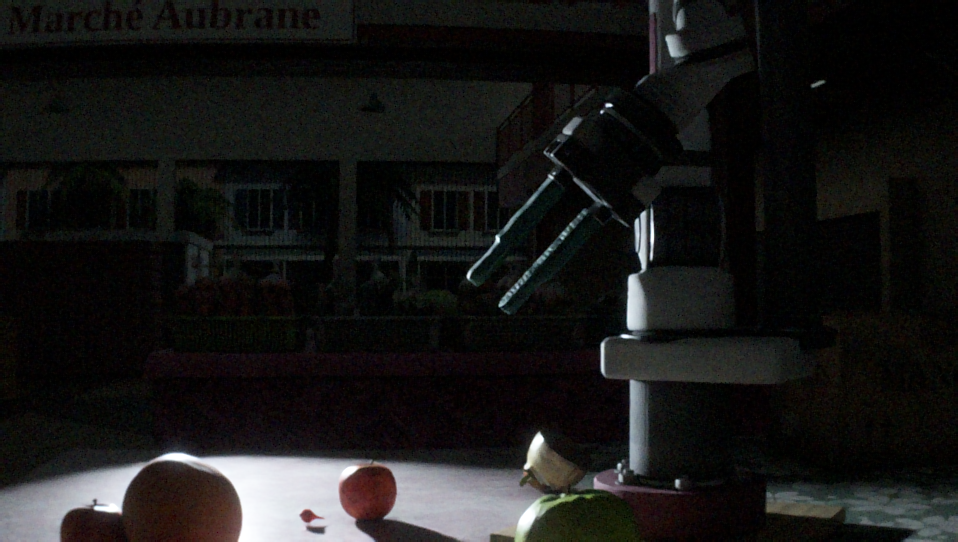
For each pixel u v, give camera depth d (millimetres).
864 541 879
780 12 894
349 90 22634
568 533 644
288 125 22367
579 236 728
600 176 689
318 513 1059
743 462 1371
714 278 900
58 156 21407
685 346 865
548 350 3183
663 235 896
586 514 652
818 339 861
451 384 3067
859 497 1087
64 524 753
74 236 16719
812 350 899
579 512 653
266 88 22304
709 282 897
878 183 11893
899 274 11661
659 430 888
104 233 16819
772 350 818
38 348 12494
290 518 1029
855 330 1251
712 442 884
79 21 9291
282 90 22367
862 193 12304
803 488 1160
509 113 23263
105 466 1307
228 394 2944
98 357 12663
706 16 711
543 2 18907
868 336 1253
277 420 2967
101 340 12673
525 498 1155
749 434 3224
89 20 9310
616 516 655
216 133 22075
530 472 1191
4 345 8907
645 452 898
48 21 9232
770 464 1348
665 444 884
